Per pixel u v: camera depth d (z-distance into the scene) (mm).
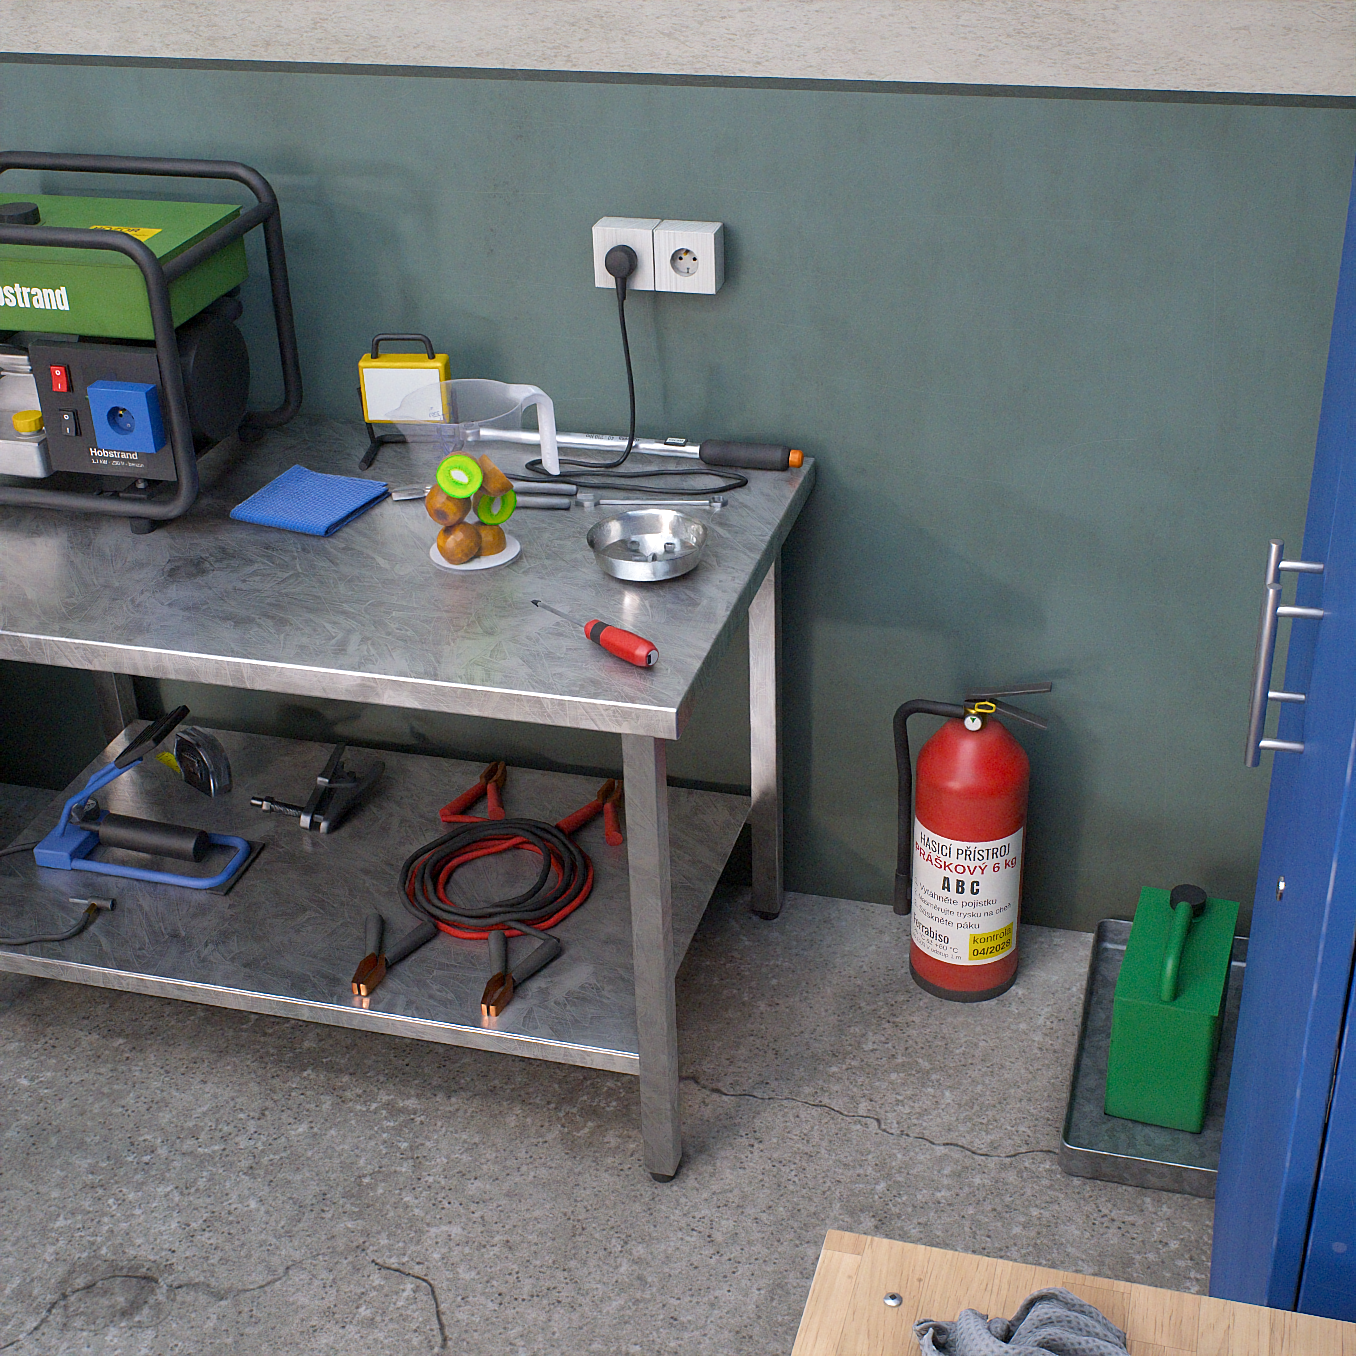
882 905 3091
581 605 2389
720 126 2568
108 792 3065
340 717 3208
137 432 2509
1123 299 2533
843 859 3072
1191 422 2587
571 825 2906
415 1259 2482
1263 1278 1358
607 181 2646
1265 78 2360
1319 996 1204
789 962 2975
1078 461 2655
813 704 2951
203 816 2998
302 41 2668
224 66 2717
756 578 2473
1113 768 2865
